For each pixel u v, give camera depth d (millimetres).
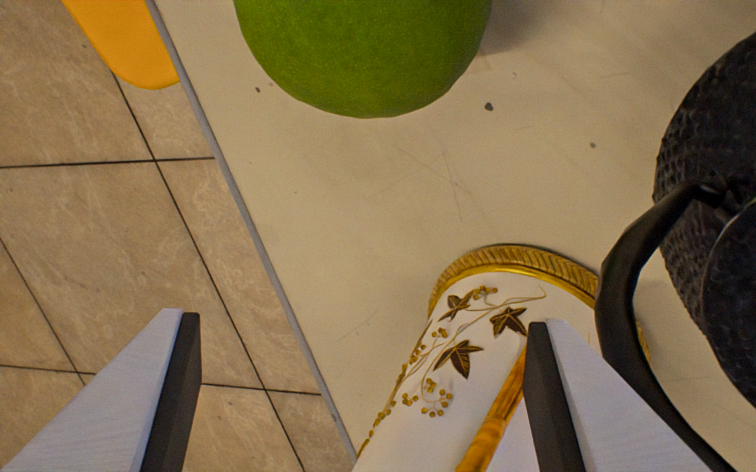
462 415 318
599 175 332
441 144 351
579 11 304
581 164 332
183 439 123
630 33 301
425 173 361
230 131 389
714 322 258
